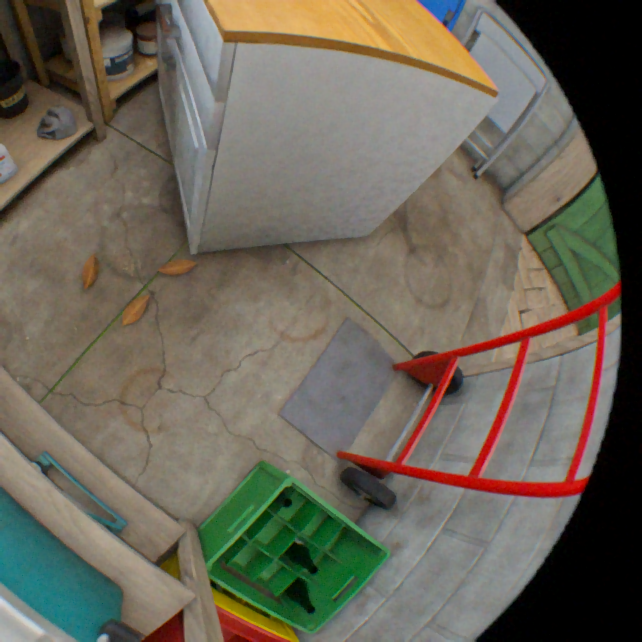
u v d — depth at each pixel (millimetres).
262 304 1099
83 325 1084
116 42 1076
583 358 380
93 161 1231
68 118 1106
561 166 702
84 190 1200
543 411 474
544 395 497
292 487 880
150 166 1223
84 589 395
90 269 1125
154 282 1116
